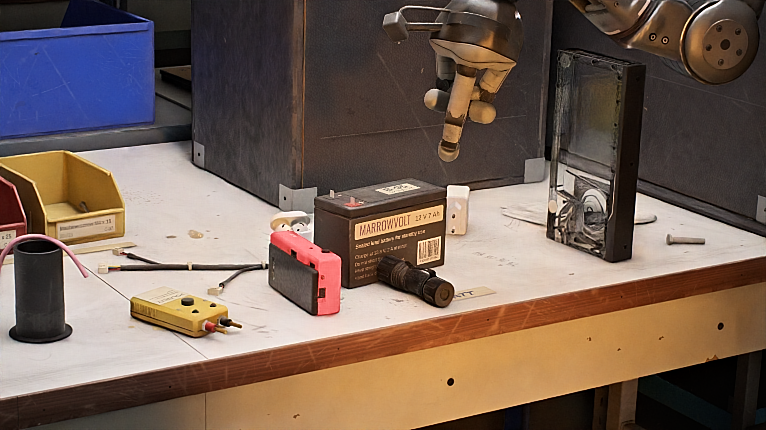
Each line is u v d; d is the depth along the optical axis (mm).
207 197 2139
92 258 1869
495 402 1795
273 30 2043
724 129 2089
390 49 2077
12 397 1464
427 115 2135
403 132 2121
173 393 1554
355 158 2091
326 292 1696
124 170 2262
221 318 1640
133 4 4079
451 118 1588
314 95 2033
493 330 1751
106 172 1961
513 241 1986
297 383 1644
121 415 1543
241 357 1585
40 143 2345
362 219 1776
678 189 2180
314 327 1667
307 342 1624
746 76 2043
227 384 1584
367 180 2110
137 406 1550
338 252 1789
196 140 2286
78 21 2672
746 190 2068
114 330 1641
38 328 1600
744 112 2054
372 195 1819
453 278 1838
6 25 3915
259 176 2128
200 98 2257
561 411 3198
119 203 1950
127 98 2420
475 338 1740
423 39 2100
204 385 1570
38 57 2328
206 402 1591
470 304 1752
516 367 1799
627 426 3000
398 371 1710
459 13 1552
